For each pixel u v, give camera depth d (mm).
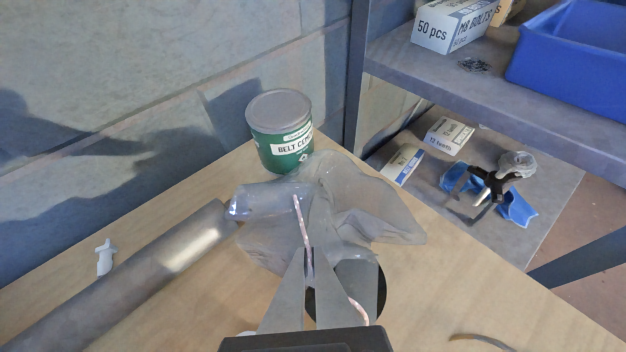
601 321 935
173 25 280
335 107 579
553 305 248
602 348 225
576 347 227
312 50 434
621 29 351
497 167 777
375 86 651
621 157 276
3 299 298
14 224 288
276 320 132
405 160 775
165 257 267
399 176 738
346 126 627
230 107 390
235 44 339
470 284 266
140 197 376
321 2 392
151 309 277
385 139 898
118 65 268
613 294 985
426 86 403
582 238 1131
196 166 412
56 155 279
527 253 609
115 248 322
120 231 344
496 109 344
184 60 308
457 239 298
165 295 285
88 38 240
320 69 474
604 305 965
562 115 325
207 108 368
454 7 427
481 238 641
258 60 380
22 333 230
